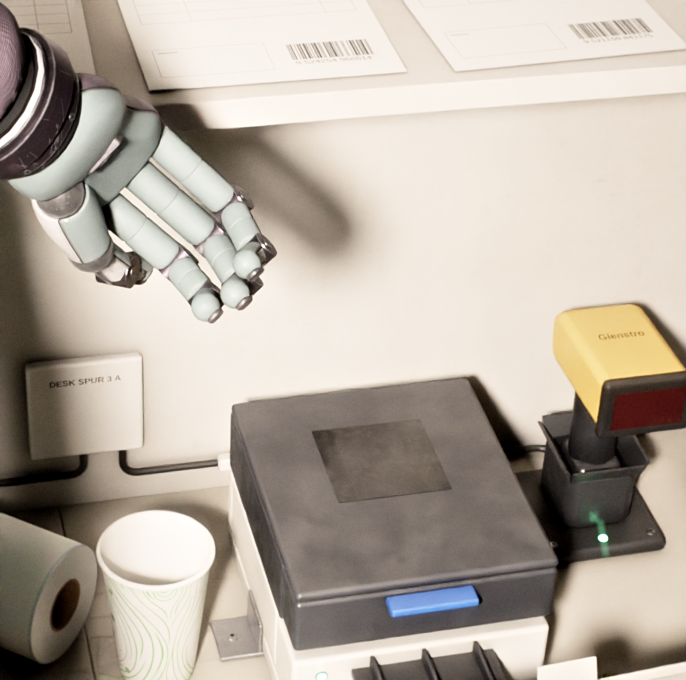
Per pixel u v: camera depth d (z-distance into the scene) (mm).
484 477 1386
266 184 1424
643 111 1469
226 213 951
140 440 1515
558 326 1475
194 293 950
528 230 1505
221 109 1100
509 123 1446
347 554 1313
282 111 1111
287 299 1486
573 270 1538
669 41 1181
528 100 1147
